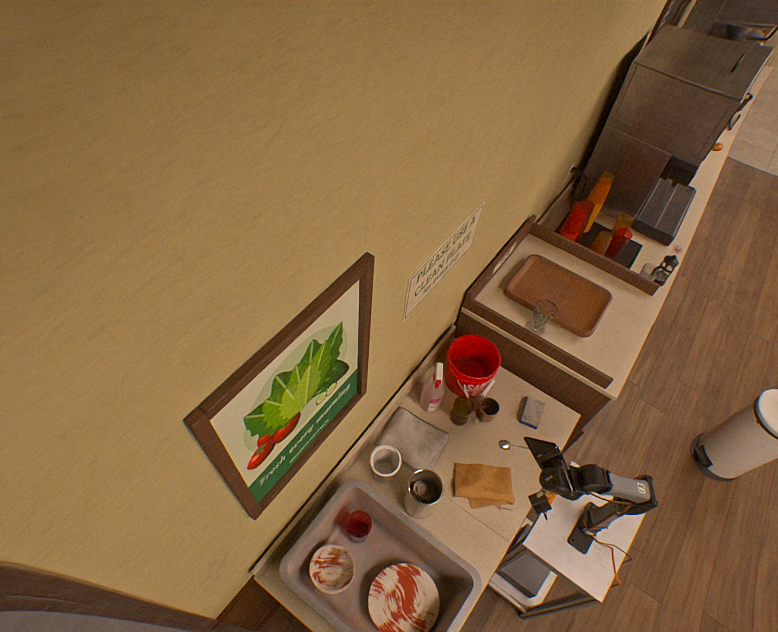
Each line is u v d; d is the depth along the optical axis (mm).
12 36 324
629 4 1767
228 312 710
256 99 540
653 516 2623
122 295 530
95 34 362
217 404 780
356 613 1531
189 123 484
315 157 687
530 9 1029
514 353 2056
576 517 1745
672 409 3031
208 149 522
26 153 367
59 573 691
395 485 1788
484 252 1918
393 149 862
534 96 1382
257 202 635
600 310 2050
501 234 2002
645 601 2361
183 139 488
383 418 1853
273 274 755
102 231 466
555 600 1923
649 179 2440
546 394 2043
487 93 1083
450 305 1919
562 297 2092
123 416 637
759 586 2434
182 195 526
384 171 877
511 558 1856
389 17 653
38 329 460
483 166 1334
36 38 334
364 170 817
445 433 1900
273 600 2102
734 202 4343
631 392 3094
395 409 1954
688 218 2777
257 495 1214
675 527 2588
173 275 579
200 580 1212
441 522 1717
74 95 374
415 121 875
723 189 4451
